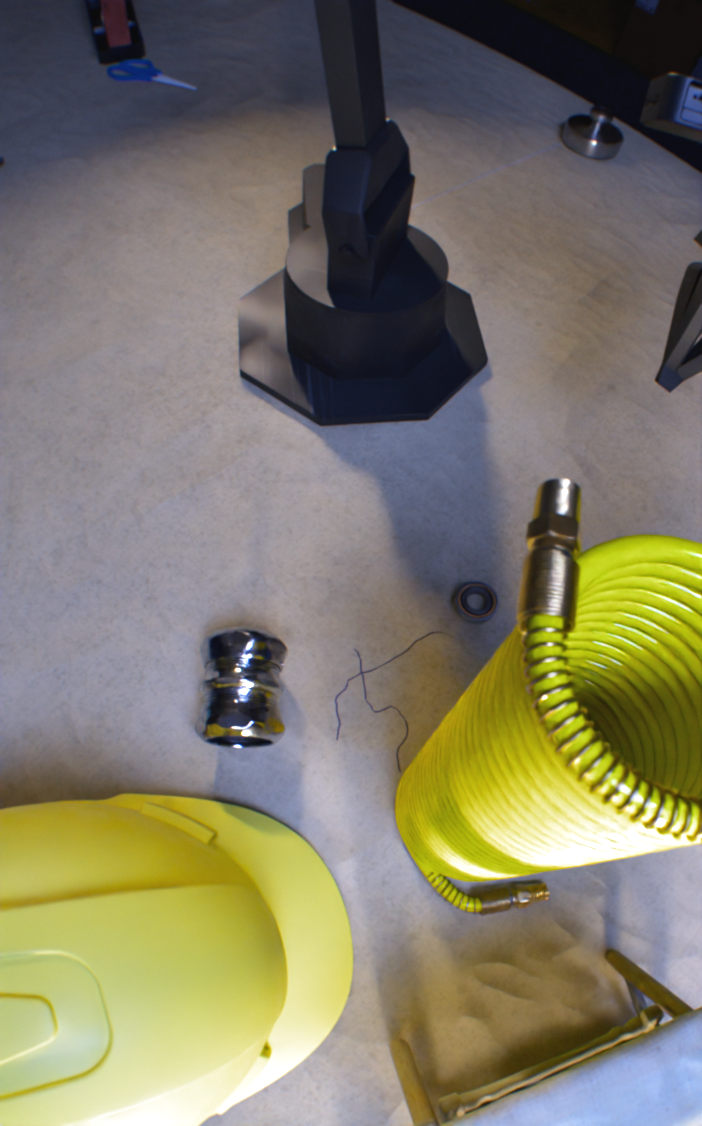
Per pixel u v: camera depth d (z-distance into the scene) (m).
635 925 0.439
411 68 0.681
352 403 0.491
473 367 0.529
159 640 0.418
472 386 0.536
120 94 0.564
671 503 0.547
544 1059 0.399
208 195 0.539
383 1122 0.364
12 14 0.582
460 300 0.549
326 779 0.420
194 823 0.347
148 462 0.450
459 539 0.491
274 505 0.464
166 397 0.468
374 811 0.421
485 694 0.227
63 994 0.212
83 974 0.219
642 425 0.566
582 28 2.411
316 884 0.390
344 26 0.263
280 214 0.550
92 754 0.387
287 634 0.440
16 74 0.544
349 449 0.491
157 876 0.271
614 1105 0.254
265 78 0.618
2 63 0.546
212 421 0.471
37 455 0.429
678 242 0.670
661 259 0.652
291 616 0.445
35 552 0.411
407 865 0.416
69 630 0.404
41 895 0.231
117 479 0.440
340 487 0.480
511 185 0.636
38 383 0.445
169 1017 0.232
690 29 2.058
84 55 0.576
